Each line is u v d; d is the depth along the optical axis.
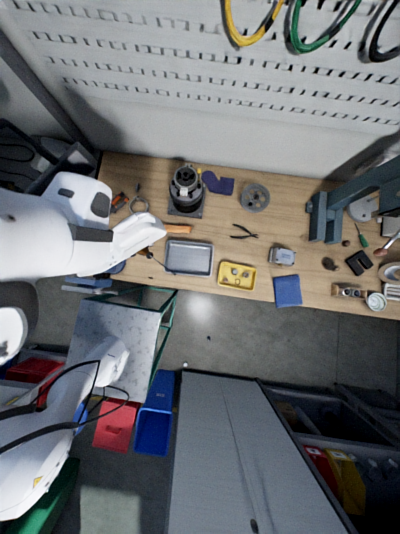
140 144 0.604
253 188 0.579
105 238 0.150
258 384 1.309
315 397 1.254
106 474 1.309
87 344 0.583
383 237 0.627
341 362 1.393
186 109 0.451
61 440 0.258
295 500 0.614
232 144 0.546
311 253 0.621
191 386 1.155
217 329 1.416
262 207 0.565
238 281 0.608
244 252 0.620
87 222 0.130
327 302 0.604
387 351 1.402
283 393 1.256
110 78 0.386
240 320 1.423
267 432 0.880
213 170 0.651
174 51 0.335
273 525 0.543
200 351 1.399
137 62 0.349
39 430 0.256
